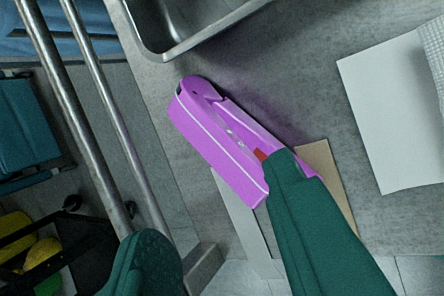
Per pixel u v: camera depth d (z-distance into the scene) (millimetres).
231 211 262
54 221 1831
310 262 57
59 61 275
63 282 2468
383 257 1139
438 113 171
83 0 616
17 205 2438
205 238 289
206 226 283
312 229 63
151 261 103
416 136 180
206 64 232
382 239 209
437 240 192
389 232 205
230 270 1536
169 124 267
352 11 176
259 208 249
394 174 190
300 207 70
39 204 2262
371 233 211
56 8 578
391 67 174
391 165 189
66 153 1900
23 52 713
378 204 203
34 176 1642
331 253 56
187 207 288
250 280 1492
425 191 187
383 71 177
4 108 1504
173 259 117
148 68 259
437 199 185
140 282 89
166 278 106
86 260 1801
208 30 185
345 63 181
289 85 207
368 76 180
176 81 250
